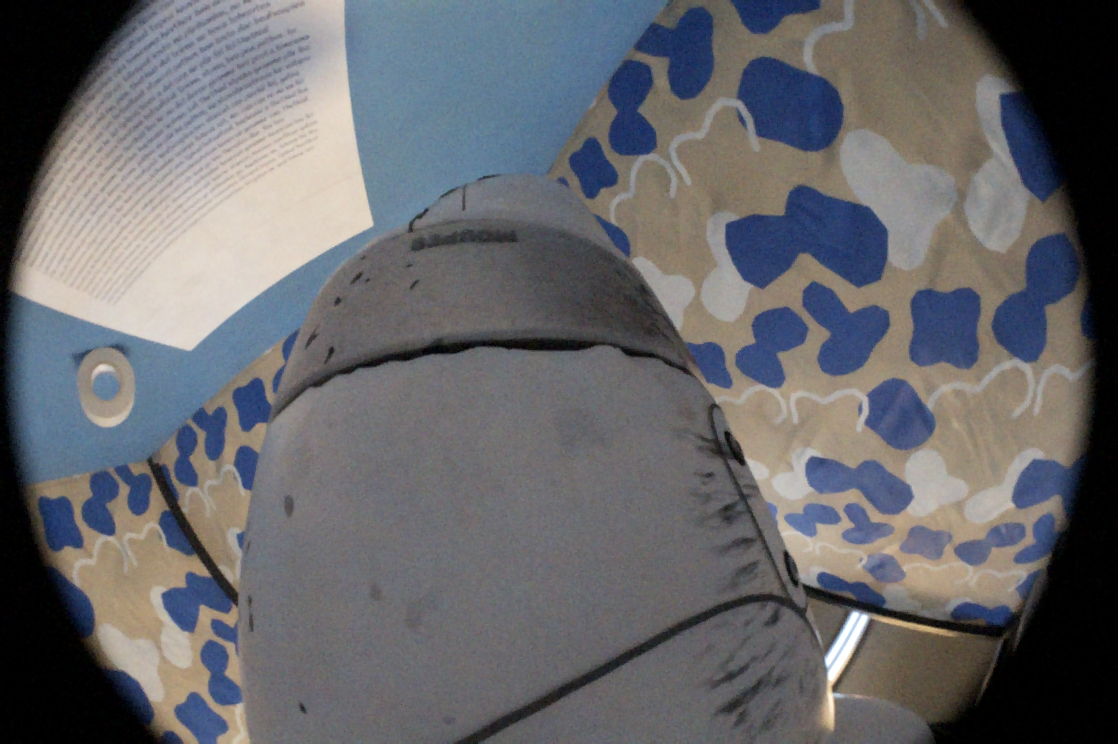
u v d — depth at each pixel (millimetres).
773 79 144
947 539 114
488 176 72
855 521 267
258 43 51
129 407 94
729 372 388
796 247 227
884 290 164
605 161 359
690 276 363
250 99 80
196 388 265
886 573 213
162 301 126
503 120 272
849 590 292
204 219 120
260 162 128
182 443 278
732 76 171
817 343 253
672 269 381
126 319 90
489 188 65
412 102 181
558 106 289
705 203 286
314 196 206
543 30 162
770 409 351
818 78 112
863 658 391
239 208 145
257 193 150
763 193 225
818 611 785
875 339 189
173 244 105
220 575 258
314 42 78
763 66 142
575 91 271
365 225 307
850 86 95
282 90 93
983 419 82
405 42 120
